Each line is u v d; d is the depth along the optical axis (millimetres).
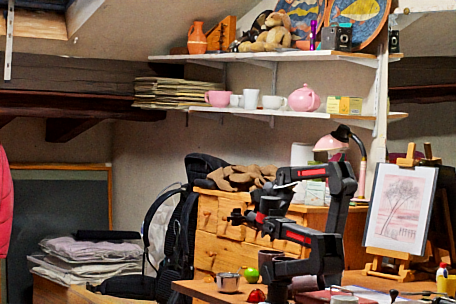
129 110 5238
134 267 5050
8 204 4820
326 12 4106
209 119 4986
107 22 4560
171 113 5315
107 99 5158
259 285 3304
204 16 4674
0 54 4658
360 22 3944
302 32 4261
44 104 4963
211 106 4777
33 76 4760
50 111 4976
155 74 5122
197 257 4249
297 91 4068
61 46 4729
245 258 3937
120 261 5058
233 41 4453
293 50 4015
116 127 5872
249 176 4052
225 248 4063
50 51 4763
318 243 2666
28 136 5611
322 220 3675
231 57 4392
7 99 4847
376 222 3661
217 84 4787
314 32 3898
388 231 3615
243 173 4177
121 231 5263
